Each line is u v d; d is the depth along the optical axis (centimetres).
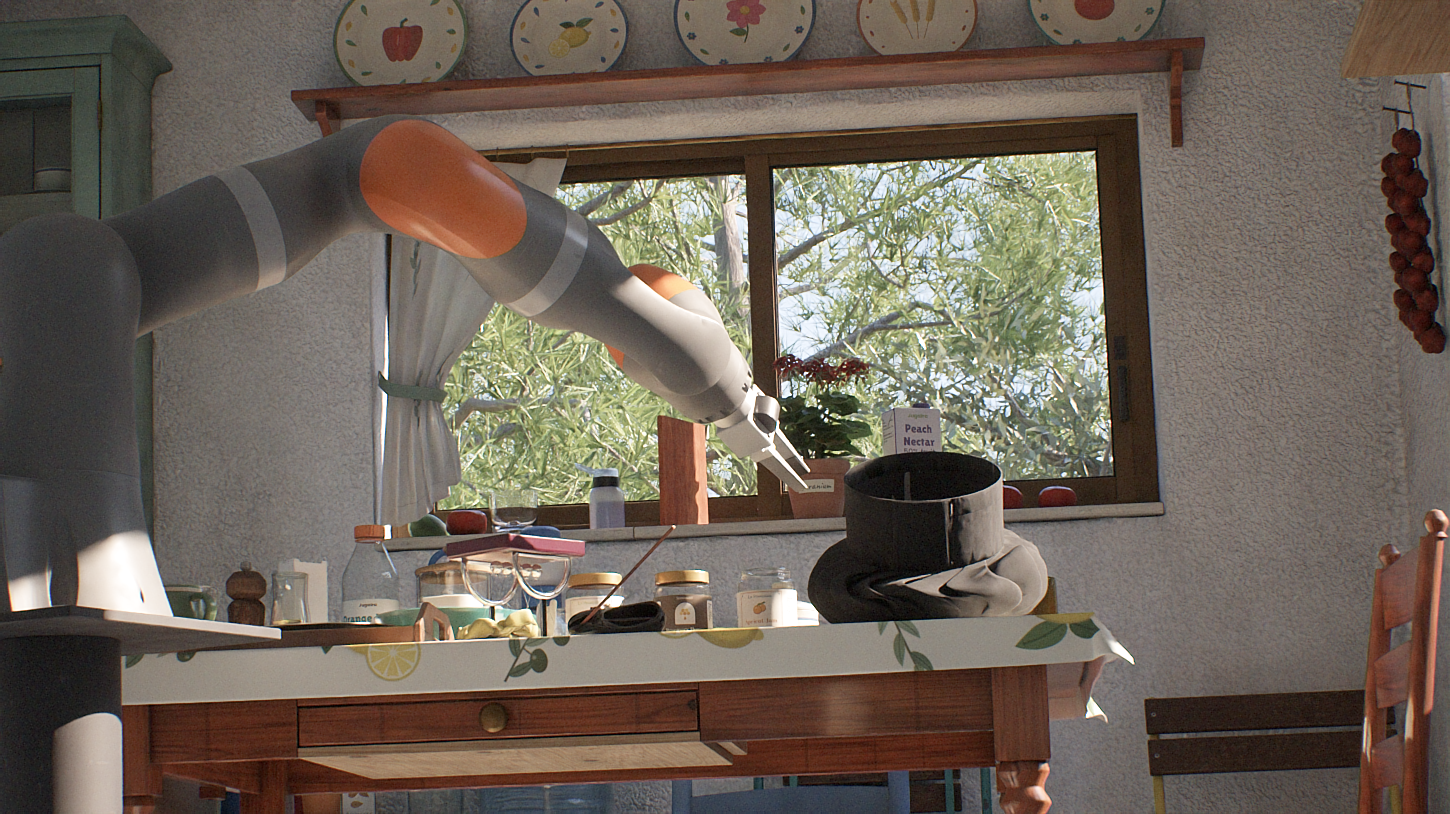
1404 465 566.9
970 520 373.4
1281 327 572.9
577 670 365.7
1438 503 528.2
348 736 372.7
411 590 579.1
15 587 319.4
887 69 574.0
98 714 326.9
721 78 576.0
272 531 583.3
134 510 332.0
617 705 370.5
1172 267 576.4
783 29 587.1
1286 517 567.5
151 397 586.7
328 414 585.8
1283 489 568.2
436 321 591.6
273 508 584.0
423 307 593.2
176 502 585.7
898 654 362.5
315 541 582.3
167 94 598.8
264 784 443.8
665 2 593.0
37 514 324.5
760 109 588.2
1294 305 573.4
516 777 444.1
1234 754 546.3
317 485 583.9
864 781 558.6
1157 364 574.4
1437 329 507.2
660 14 592.8
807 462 577.4
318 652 368.8
